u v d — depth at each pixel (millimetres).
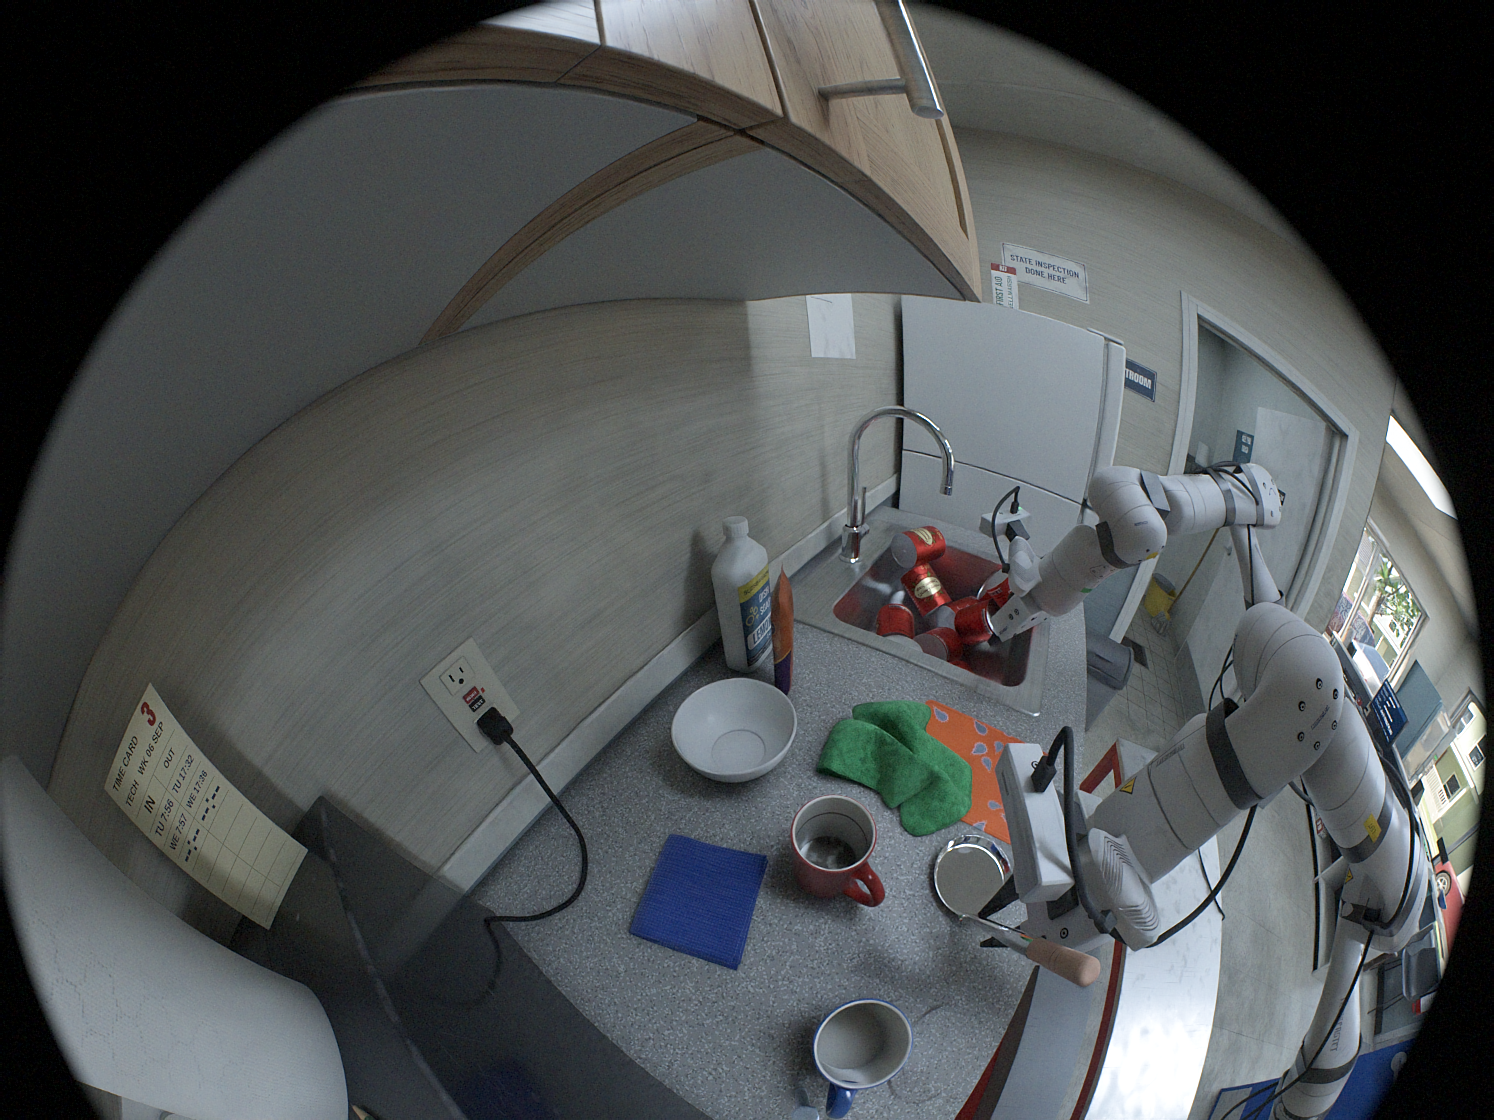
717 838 472
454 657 330
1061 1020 603
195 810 75
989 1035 276
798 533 764
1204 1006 220
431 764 351
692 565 567
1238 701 861
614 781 540
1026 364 540
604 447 362
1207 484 157
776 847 456
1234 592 883
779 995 349
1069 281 376
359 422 152
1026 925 245
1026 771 187
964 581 907
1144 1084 198
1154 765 155
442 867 390
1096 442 567
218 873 88
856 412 735
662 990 362
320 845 172
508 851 482
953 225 97
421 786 347
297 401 81
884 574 915
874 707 504
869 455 877
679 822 491
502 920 377
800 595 764
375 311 58
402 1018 113
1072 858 138
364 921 151
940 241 98
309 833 178
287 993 80
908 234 94
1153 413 553
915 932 369
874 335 638
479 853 430
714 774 450
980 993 309
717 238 123
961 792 458
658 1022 339
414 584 270
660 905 408
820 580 793
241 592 125
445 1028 137
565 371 273
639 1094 229
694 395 410
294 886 150
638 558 481
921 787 453
